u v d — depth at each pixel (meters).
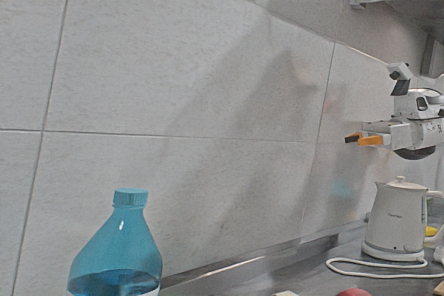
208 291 0.785
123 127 0.631
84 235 0.605
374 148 1.397
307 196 1.093
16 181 0.522
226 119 0.807
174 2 0.672
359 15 1.178
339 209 1.253
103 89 0.596
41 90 0.530
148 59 0.649
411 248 1.108
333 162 1.181
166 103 0.688
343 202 1.268
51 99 0.541
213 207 0.813
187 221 0.764
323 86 1.078
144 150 0.667
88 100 0.581
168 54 0.677
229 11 0.772
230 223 0.861
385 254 1.129
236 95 0.820
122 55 0.612
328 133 1.133
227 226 0.855
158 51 0.661
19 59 0.505
